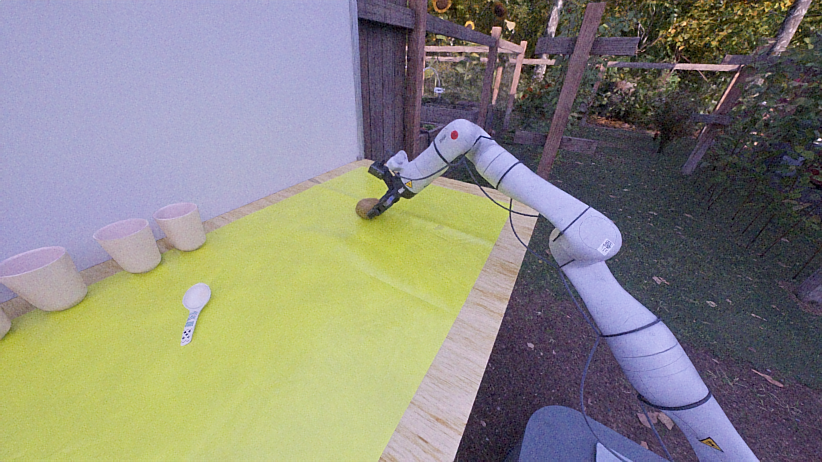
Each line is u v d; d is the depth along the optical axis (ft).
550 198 1.590
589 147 5.841
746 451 1.231
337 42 3.108
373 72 4.797
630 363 1.398
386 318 1.581
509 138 14.956
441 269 1.968
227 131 2.379
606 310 1.522
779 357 4.051
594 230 1.485
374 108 5.113
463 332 1.519
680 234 6.985
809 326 4.566
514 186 1.692
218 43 2.135
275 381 1.256
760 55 8.150
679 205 8.474
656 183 10.038
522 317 4.551
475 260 2.069
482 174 1.840
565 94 5.406
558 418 2.388
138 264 1.763
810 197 5.694
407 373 1.308
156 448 1.031
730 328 4.480
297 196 2.916
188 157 2.185
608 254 1.458
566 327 4.405
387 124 5.649
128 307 1.591
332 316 1.581
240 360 1.337
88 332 1.443
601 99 22.058
